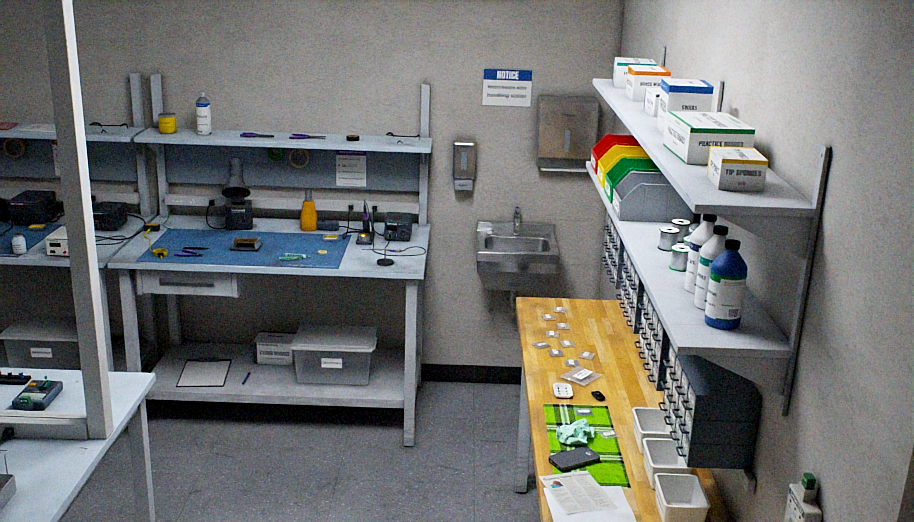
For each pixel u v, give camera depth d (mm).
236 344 5179
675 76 3434
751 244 2467
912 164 1599
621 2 4616
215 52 4716
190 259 4329
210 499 4141
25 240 4501
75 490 2590
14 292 5151
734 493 2537
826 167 1962
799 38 2165
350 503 4149
